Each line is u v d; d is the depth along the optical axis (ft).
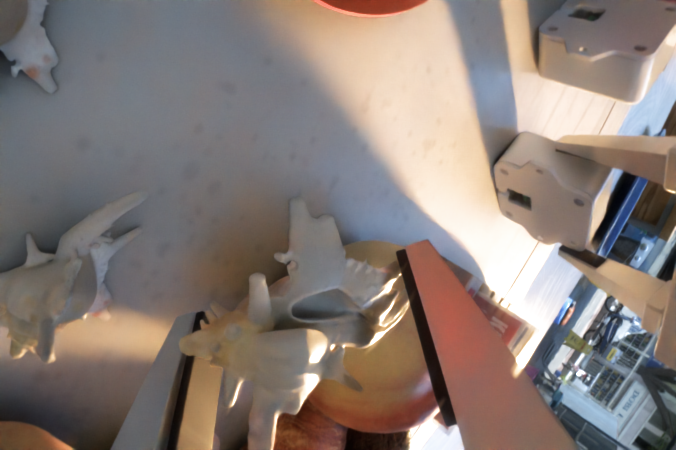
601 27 0.675
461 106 0.680
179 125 0.385
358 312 0.272
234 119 0.421
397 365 0.468
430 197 0.746
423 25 0.533
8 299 0.302
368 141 0.569
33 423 0.416
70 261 0.328
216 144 0.420
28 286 0.305
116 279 0.413
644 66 0.613
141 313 0.453
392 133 0.595
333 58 0.465
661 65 0.672
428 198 0.743
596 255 0.847
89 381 0.445
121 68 0.326
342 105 0.508
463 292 0.211
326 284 0.237
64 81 0.302
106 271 0.393
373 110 0.547
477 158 0.798
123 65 0.326
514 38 0.694
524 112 0.847
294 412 0.230
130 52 0.325
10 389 0.381
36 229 0.338
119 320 0.437
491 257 1.105
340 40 0.459
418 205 0.732
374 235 0.684
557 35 0.697
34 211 0.330
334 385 0.503
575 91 0.995
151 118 0.364
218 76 0.387
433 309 0.210
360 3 0.394
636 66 0.619
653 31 0.628
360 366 0.476
